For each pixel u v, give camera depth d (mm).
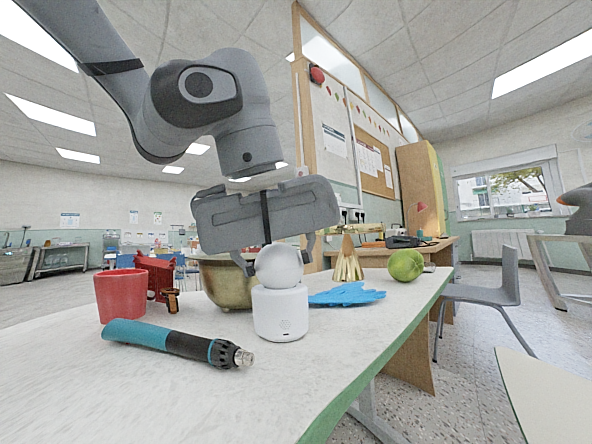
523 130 3807
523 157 3773
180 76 196
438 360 1172
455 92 2938
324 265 1468
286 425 156
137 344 285
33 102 2954
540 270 2035
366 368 229
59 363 272
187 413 172
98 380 226
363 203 1907
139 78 268
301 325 334
